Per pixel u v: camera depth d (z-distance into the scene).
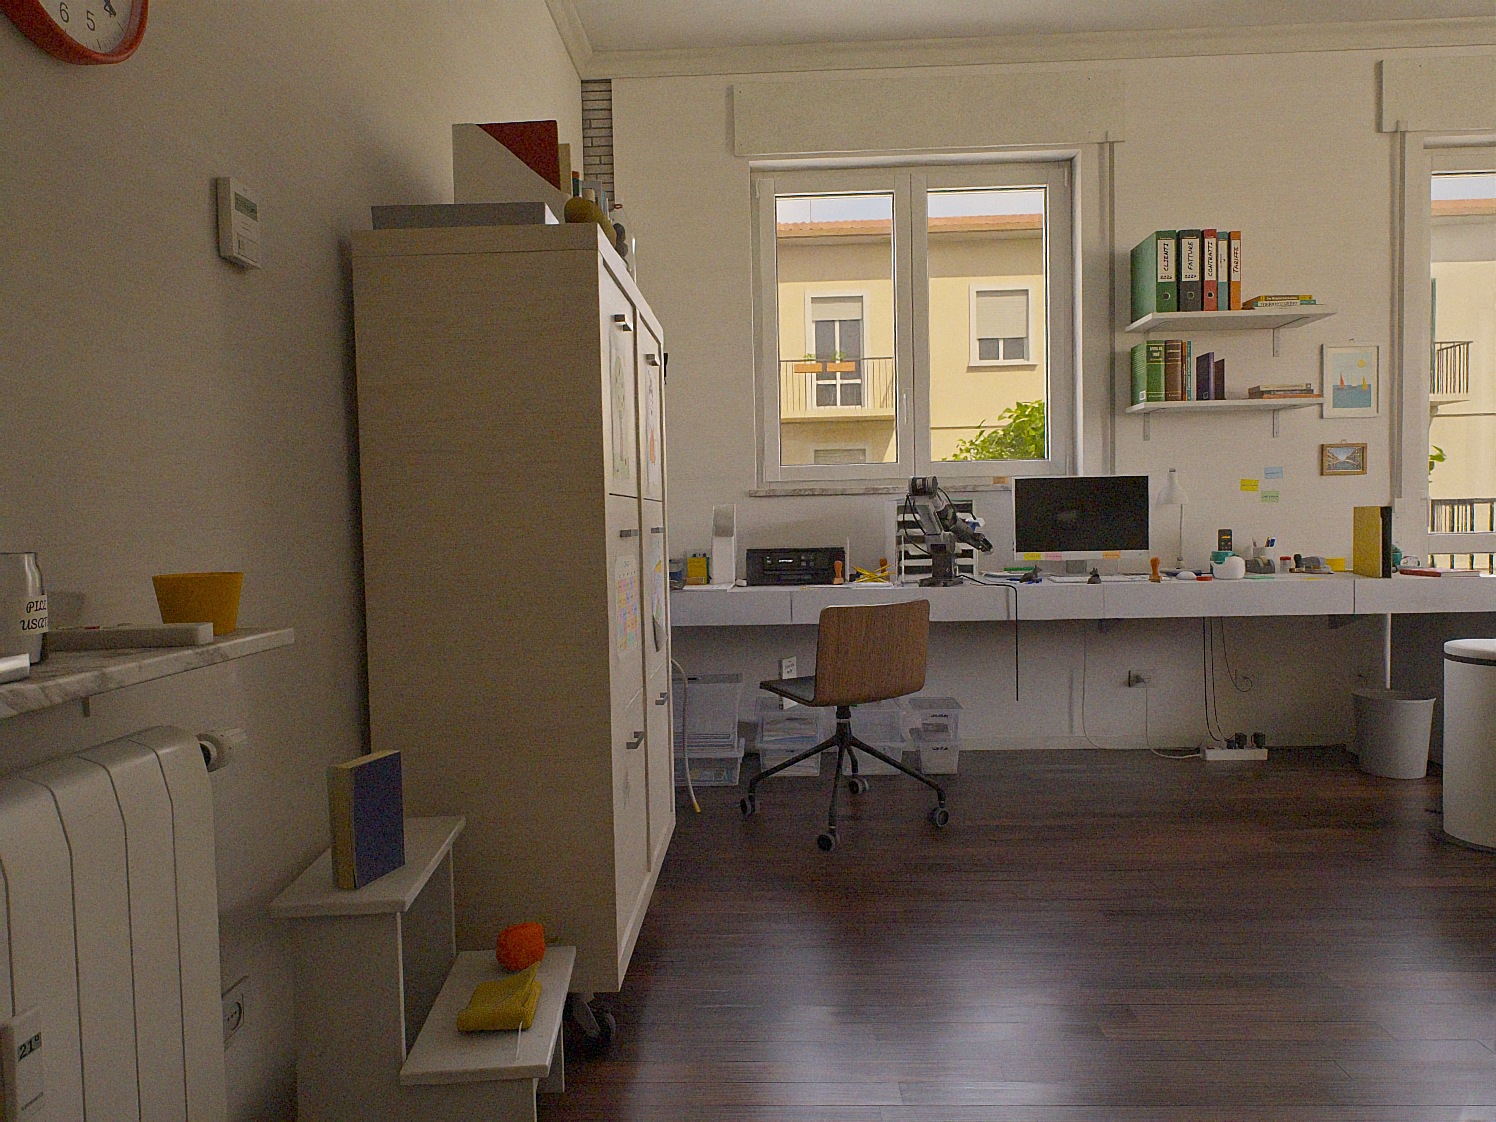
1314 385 4.169
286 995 1.594
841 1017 2.020
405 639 1.855
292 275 1.663
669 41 4.075
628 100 4.219
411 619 1.853
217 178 1.434
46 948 0.922
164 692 1.295
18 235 1.060
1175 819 3.264
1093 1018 1.994
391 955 1.414
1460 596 3.514
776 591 3.602
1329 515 4.191
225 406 1.452
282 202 1.634
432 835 1.669
